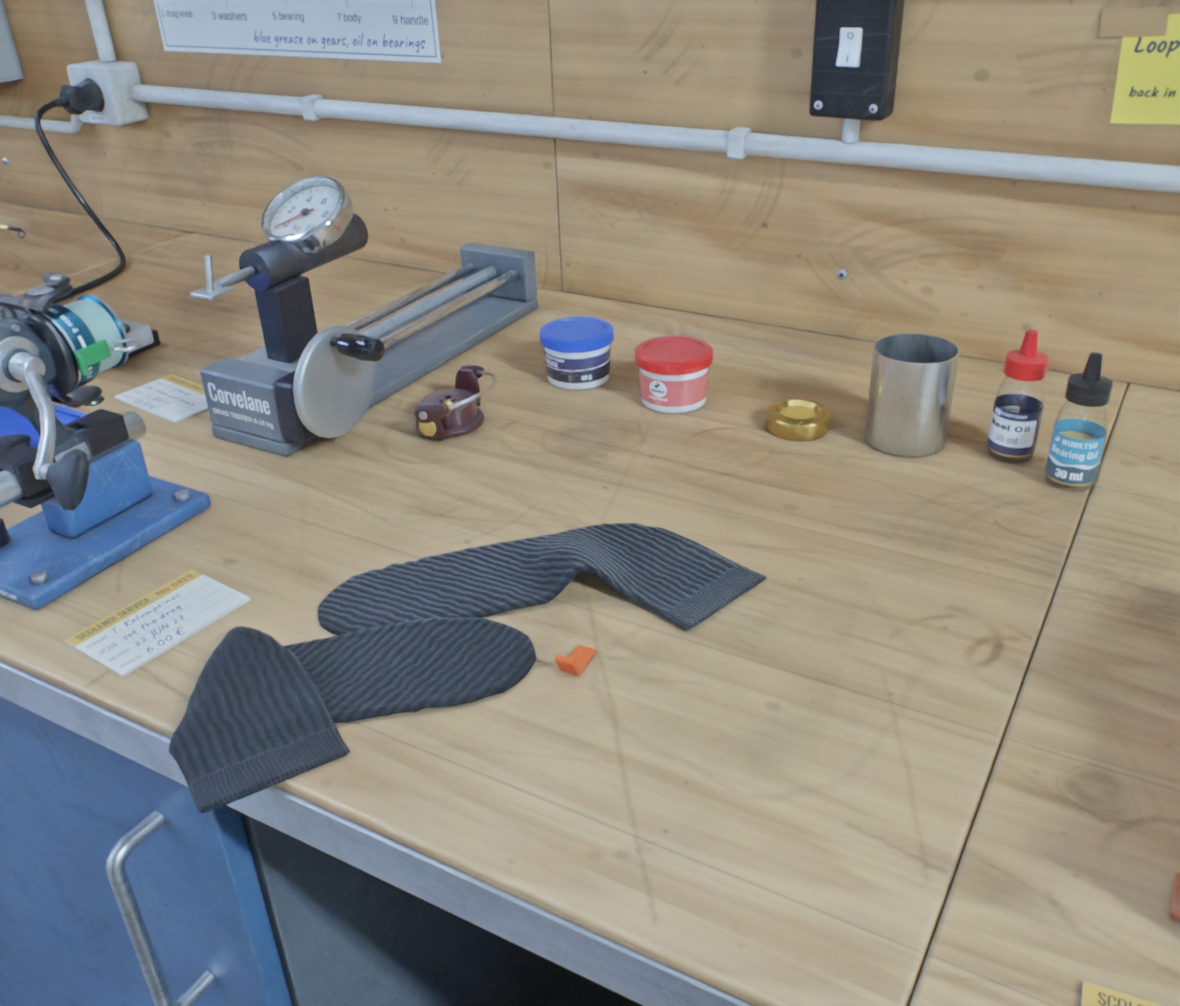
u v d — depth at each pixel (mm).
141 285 1217
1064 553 691
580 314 1092
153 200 1405
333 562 710
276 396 810
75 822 786
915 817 505
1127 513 730
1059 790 516
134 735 591
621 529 726
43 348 667
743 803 516
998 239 907
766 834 499
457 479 802
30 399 677
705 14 943
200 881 724
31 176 1507
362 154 1200
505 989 1094
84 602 680
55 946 936
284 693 582
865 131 921
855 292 990
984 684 584
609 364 941
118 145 1390
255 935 731
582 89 1033
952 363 777
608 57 1005
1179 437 821
